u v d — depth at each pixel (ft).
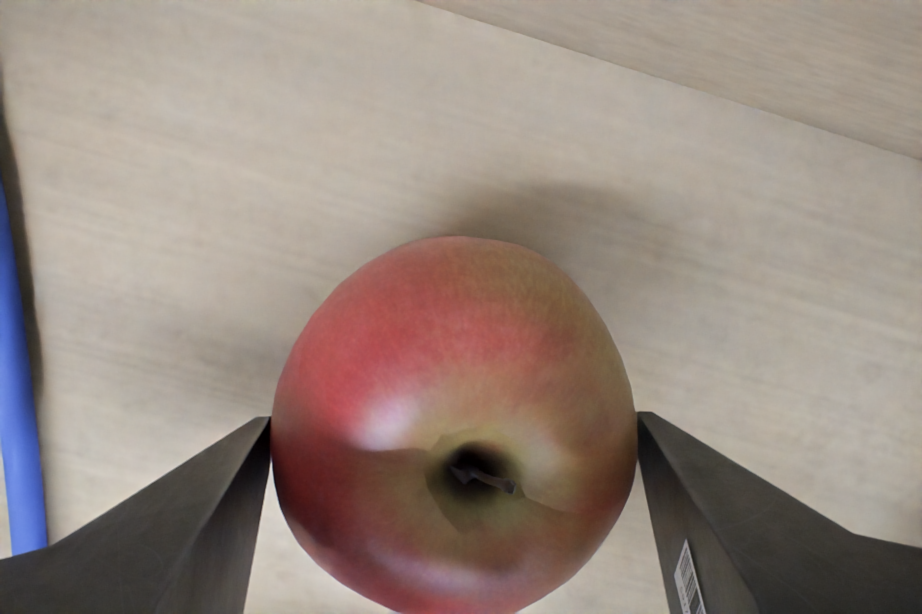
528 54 0.514
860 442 0.571
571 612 0.581
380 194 0.524
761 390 0.561
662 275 0.543
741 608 0.288
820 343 0.557
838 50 0.353
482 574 0.375
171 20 0.499
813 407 0.565
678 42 0.417
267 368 0.539
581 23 0.436
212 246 0.523
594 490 0.380
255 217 0.522
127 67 0.502
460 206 0.528
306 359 0.395
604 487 0.384
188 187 0.516
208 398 0.540
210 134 0.511
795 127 0.531
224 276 0.527
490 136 0.521
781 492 0.352
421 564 0.368
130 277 0.524
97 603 0.275
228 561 0.360
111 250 0.520
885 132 0.482
